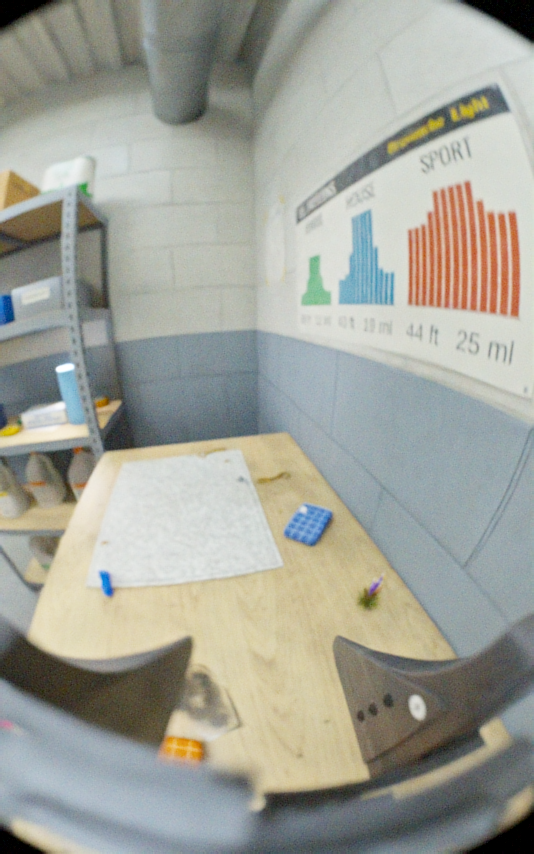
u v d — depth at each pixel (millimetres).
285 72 328
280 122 494
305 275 604
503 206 124
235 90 609
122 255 918
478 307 202
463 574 245
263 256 932
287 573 406
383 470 424
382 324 371
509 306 165
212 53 271
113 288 969
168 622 316
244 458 761
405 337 328
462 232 187
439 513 298
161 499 584
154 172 779
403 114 160
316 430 688
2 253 717
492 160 103
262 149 698
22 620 851
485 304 193
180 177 818
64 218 515
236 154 811
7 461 1117
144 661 62
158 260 968
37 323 627
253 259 1055
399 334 339
